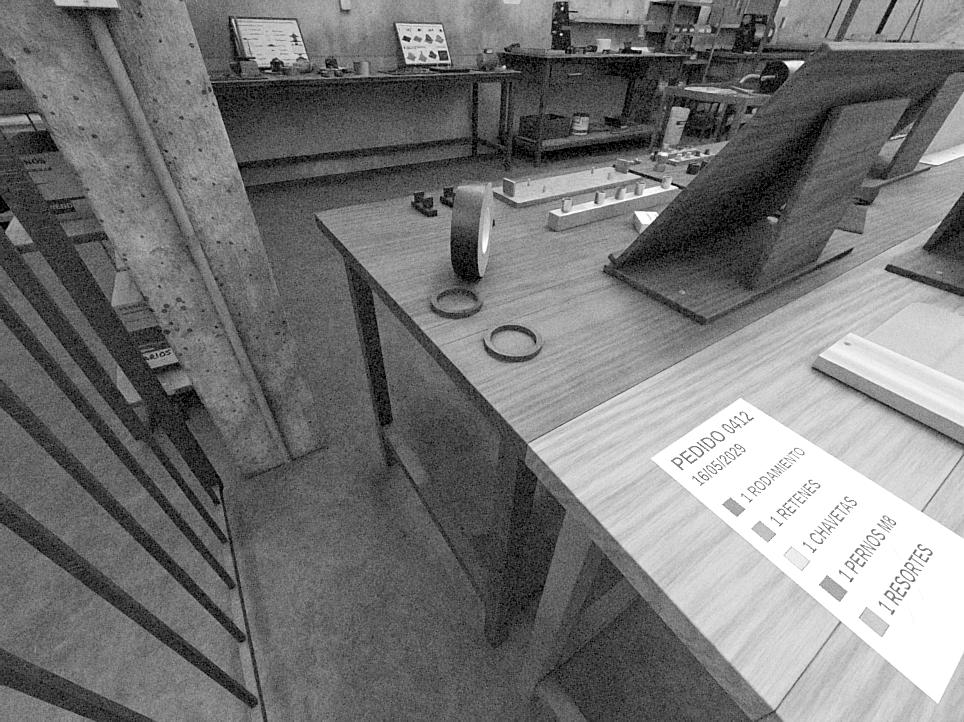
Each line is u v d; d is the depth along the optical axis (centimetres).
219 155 78.5
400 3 329.8
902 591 29.4
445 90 385.0
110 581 45.8
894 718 24.0
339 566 105.3
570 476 36.3
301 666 88.9
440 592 101.1
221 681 66.9
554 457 37.9
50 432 45.6
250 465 121.8
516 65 387.5
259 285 95.5
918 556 31.4
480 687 86.9
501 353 48.3
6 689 84.7
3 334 176.7
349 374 162.3
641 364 48.6
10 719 81.1
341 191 333.8
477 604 99.2
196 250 82.9
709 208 59.9
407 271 65.2
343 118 351.2
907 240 80.2
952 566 30.9
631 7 441.9
